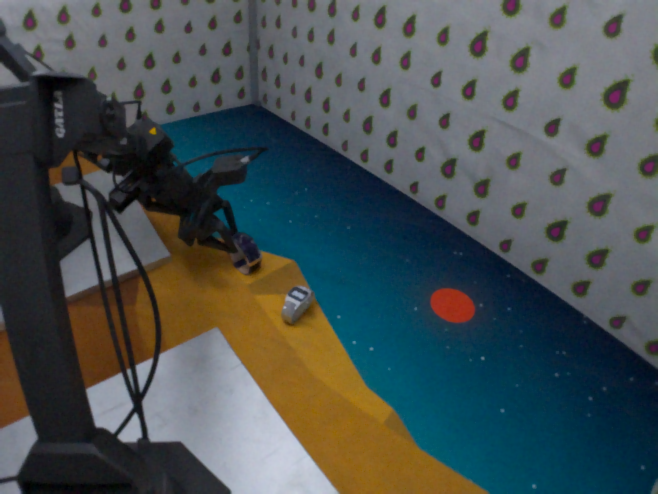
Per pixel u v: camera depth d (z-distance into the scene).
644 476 0.418
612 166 0.530
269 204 0.855
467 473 0.436
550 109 0.578
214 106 1.253
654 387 0.529
